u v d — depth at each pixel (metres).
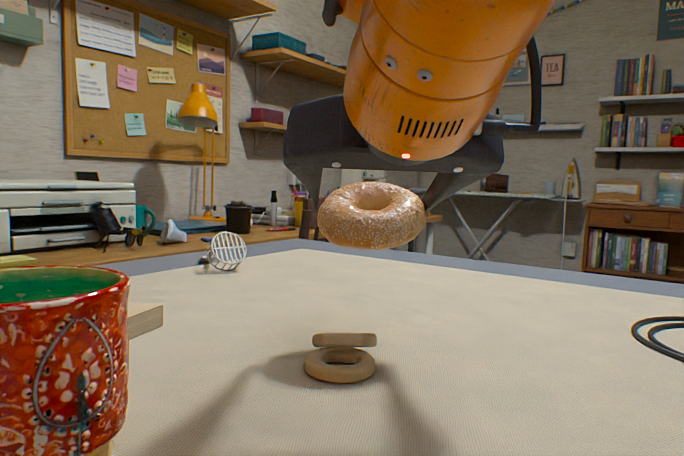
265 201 2.490
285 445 0.264
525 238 3.608
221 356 0.389
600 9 3.260
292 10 2.542
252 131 2.371
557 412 0.312
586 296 0.634
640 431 0.291
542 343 0.444
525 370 0.380
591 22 3.292
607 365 0.395
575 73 3.363
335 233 0.385
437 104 0.217
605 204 3.047
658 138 3.037
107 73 1.730
